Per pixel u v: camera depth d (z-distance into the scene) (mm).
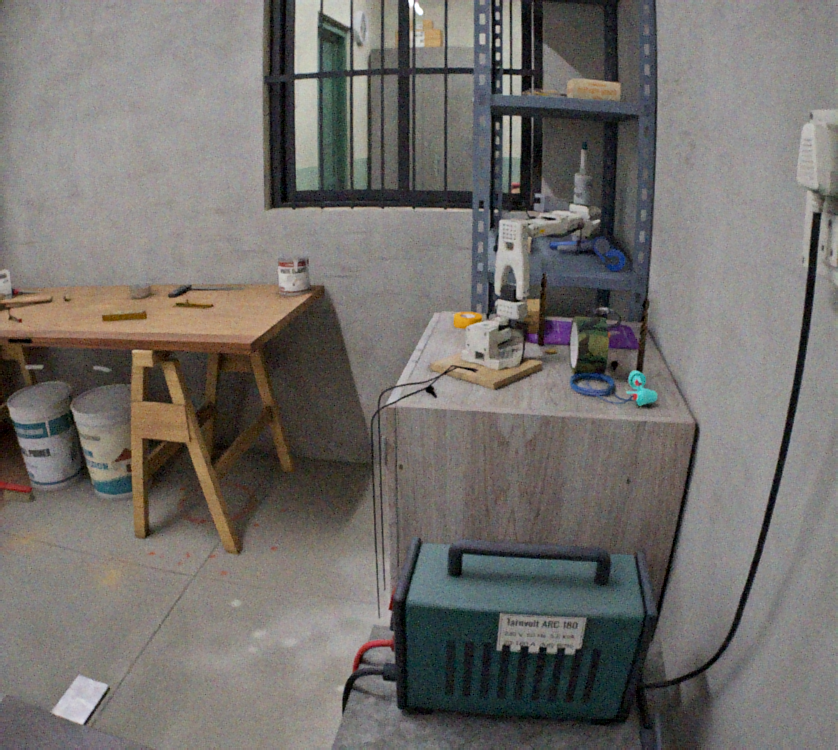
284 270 2236
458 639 765
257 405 2689
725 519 837
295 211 2373
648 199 1455
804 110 566
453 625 757
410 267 2389
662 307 1362
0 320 2100
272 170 2402
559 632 739
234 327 1912
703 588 899
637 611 723
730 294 874
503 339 1212
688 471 1069
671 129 1237
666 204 1318
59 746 465
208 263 2497
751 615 682
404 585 776
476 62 1400
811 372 585
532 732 793
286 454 2601
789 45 577
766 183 707
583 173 1885
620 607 732
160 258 2519
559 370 1226
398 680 803
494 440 1070
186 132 2314
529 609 739
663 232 1354
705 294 1012
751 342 779
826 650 473
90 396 2385
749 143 759
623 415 1036
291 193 2473
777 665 576
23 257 2616
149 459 2104
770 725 555
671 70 1194
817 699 466
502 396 1109
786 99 612
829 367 541
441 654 778
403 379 1189
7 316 2149
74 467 2459
